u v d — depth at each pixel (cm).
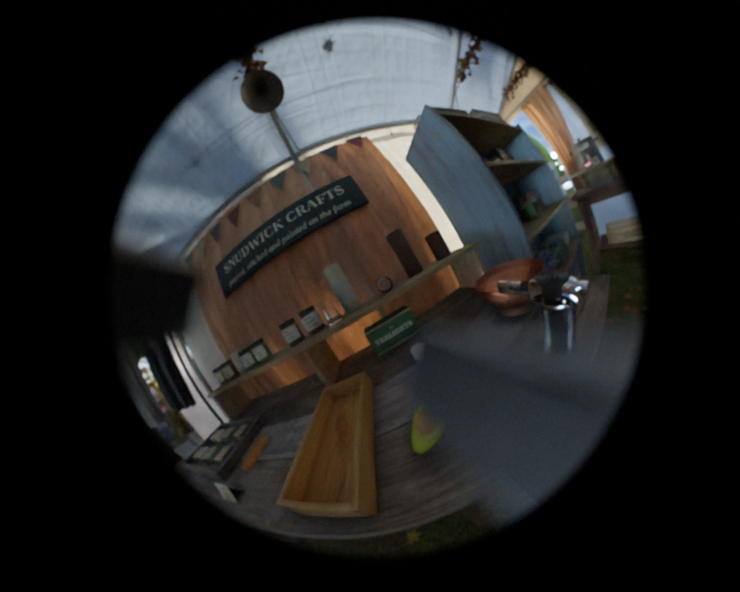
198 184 38.9
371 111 60.4
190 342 60.4
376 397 29.5
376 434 19.0
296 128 52.4
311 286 69.5
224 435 21.6
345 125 64.7
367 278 73.5
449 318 47.0
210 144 28.1
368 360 50.4
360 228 71.9
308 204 64.7
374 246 73.4
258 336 66.3
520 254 40.4
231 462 12.0
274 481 10.3
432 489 7.0
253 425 26.6
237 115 26.0
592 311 9.6
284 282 67.6
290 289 68.4
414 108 64.7
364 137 70.9
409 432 16.9
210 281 61.1
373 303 43.6
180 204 36.8
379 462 13.2
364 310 41.6
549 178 48.2
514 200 77.6
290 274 69.1
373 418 23.3
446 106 65.2
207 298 61.0
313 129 58.3
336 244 70.8
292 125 49.5
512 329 23.5
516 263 31.2
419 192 79.6
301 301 70.1
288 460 15.8
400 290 42.6
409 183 79.0
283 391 54.0
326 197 65.7
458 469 8.1
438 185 60.6
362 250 72.8
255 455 16.0
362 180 71.7
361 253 73.2
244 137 38.8
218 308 61.9
